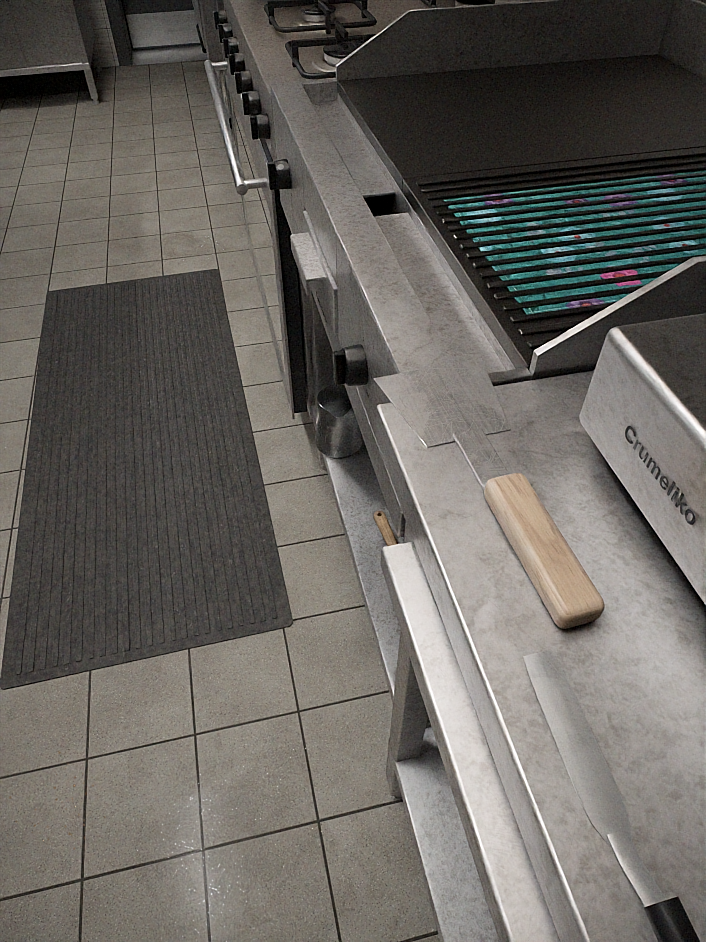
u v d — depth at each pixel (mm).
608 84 1063
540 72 1107
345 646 1372
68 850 1118
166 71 3957
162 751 1229
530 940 333
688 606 407
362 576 1253
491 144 900
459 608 408
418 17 1051
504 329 607
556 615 391
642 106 994
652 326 430
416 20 1053
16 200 2797
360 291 666
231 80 1727
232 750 1229
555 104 1003
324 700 1294
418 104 1008
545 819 326
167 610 1431
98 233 2592
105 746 1236
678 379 394
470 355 630
